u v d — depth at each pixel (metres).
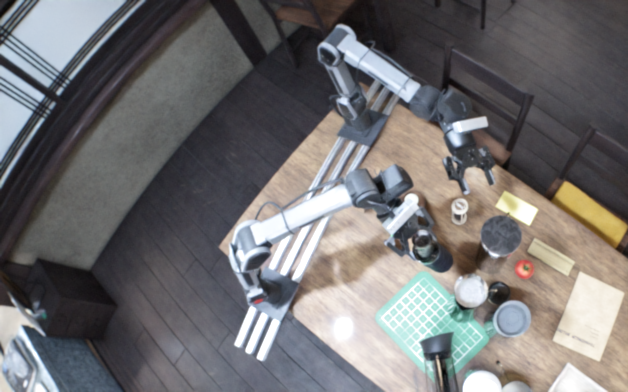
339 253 1.165
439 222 1.179
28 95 0.963
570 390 1.087
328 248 1.168
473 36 2.059
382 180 0.832
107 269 1.830
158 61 1.457
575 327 1.120
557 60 2.029
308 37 2.076
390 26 1.846
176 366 1.737
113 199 1.734
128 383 1.713
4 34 0.735
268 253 0.761
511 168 1.904
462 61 1.246
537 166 1.906
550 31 2.071
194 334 1.766
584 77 2.009
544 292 1.142
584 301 1.132
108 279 1.819
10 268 1.261
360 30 2.076
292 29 2.064
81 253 1.706
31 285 1.370
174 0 1.285
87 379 1.522
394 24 2.081
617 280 1.147
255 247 0.735
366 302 1.139
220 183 1.908
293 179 1.209
